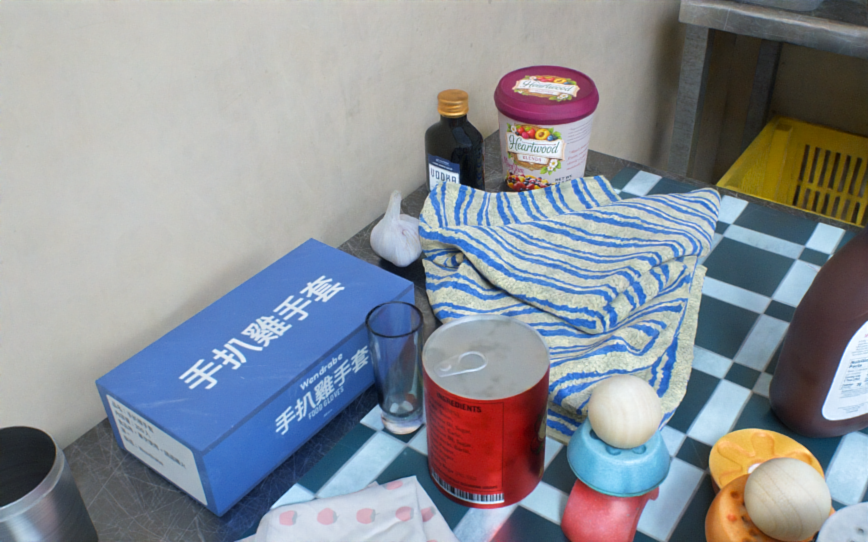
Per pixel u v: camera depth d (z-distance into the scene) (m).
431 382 0.580
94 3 0.609
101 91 0.637
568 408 0.678
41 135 0.608
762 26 1.322
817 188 1.871
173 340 0.681
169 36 0.671
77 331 0.688
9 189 0.601
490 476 0.606
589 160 1.040
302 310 0.708
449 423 0.586
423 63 0.965
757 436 0.653
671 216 0.875
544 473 0.653
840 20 1.280
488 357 0.599
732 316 0.796
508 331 0.621
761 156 1.810
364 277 0.742
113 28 0.628
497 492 0.616
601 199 0.955
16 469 0.596
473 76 1.062
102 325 0.707
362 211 0.959
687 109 1.499
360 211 0.956
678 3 1.568
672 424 0.690
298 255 0.771
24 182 0.609
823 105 1.908
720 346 0.764
